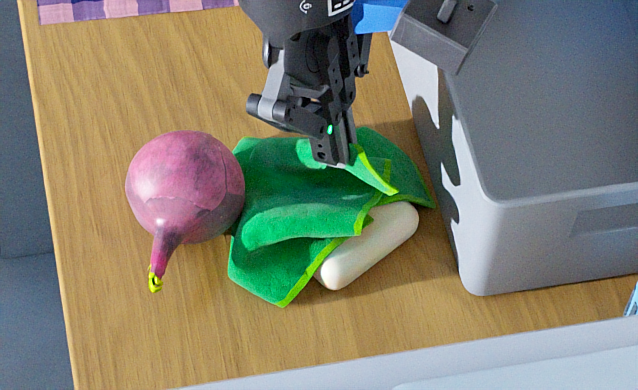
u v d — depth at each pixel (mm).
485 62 1146
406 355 790
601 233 998
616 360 769
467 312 1037
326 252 1020
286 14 882
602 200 961
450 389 754
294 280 1022
